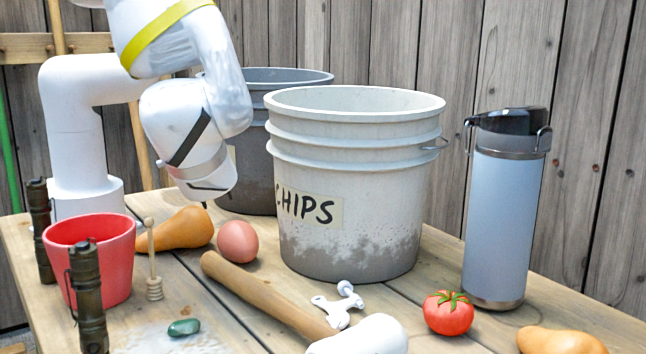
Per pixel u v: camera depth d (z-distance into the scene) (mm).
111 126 1954
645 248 716
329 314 652
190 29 591
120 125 1971
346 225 705
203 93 589
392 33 1041
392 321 552
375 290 727
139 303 684
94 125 838
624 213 731
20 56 1620
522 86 827
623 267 744
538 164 623
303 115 664
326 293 717
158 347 596
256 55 1497
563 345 512
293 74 1105
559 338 521
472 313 622
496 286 661
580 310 689
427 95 800
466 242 684
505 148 613
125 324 639
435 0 943
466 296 691
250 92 892
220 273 709
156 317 654
